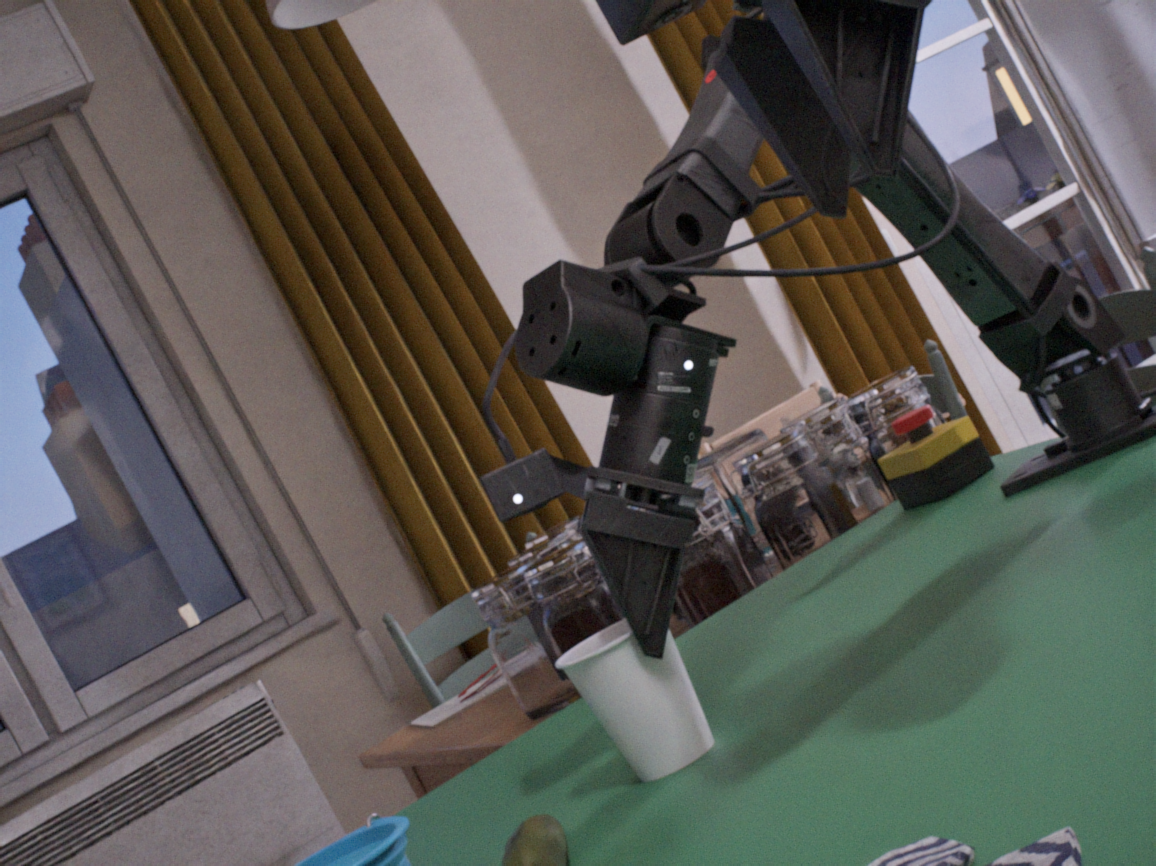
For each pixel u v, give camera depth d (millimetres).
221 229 3962
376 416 3801
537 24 4366
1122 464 1334
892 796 840
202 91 3804
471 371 3936
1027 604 1067
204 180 3968
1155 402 2729
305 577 3888
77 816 3528
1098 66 3505
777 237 4265
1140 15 3565
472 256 3961
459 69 4262
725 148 1207
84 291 3875
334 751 3841
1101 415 1399
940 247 1373
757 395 4407
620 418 1133
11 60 3718
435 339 3884
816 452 2353
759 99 833
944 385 3075
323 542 3918
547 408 3997
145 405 3882
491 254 4203
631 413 1128
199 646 3825
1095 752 752
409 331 3916
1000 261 1363
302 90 3928
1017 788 760
